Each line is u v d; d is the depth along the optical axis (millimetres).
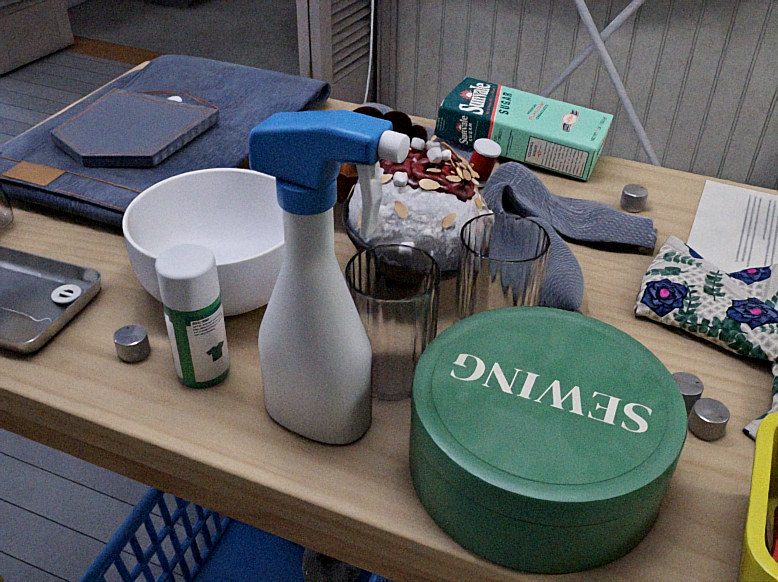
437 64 2554
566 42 2355
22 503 1478
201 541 1423
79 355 628
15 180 774
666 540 507
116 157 793
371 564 589
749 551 424
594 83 2392
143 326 656
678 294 666
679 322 655
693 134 2363
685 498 533
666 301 664
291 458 552
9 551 1399
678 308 658
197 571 1365
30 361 621
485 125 859
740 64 2203
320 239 475
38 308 668
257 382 609
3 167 796
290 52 3170
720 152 2362
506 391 508
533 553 474
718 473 550
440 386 510
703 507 527
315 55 2357
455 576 509
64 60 3061
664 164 2450
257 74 974
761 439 482
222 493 563
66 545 1411
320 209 459
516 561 482
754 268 693
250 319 666
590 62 2361
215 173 706
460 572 505
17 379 606
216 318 573
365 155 418
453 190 637
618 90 2128
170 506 1479
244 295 621
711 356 642
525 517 455
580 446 474
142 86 963
